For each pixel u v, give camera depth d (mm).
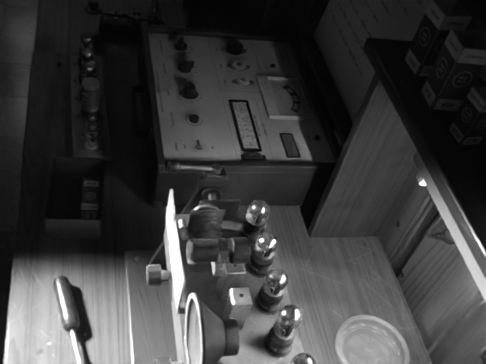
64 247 1023
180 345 743
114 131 1245
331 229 1141
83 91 1173
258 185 1124
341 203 1088
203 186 883
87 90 1167
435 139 712
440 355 1032
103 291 980
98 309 955
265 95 1243
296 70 1344
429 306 1058
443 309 1017
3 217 1991
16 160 2174
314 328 1012
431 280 1052
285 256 1107
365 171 1034
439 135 719
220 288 767
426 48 766
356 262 1131
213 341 638
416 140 721
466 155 703
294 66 1353
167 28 1335
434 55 770
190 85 1198
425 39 767
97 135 1201
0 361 1658
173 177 1066
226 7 1718
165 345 916
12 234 1952
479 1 763
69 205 1084
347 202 1089
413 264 1109
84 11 1580
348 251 1146
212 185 885
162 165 1040
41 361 879
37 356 883
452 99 736
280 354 736
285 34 1507
